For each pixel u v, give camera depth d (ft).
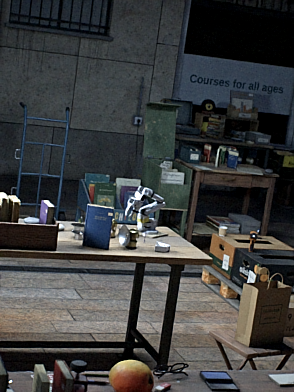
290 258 21.034
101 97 33.737
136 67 33.945
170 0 33.809
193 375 9.177
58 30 32.483
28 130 33.060
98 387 8.528
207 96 36.107
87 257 13.340
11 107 32.646
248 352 12.814
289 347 13.308
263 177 25.051
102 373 8.892
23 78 32.557
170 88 34.612
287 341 13.556
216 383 9.020
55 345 14.590
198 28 47.934
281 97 37.270
